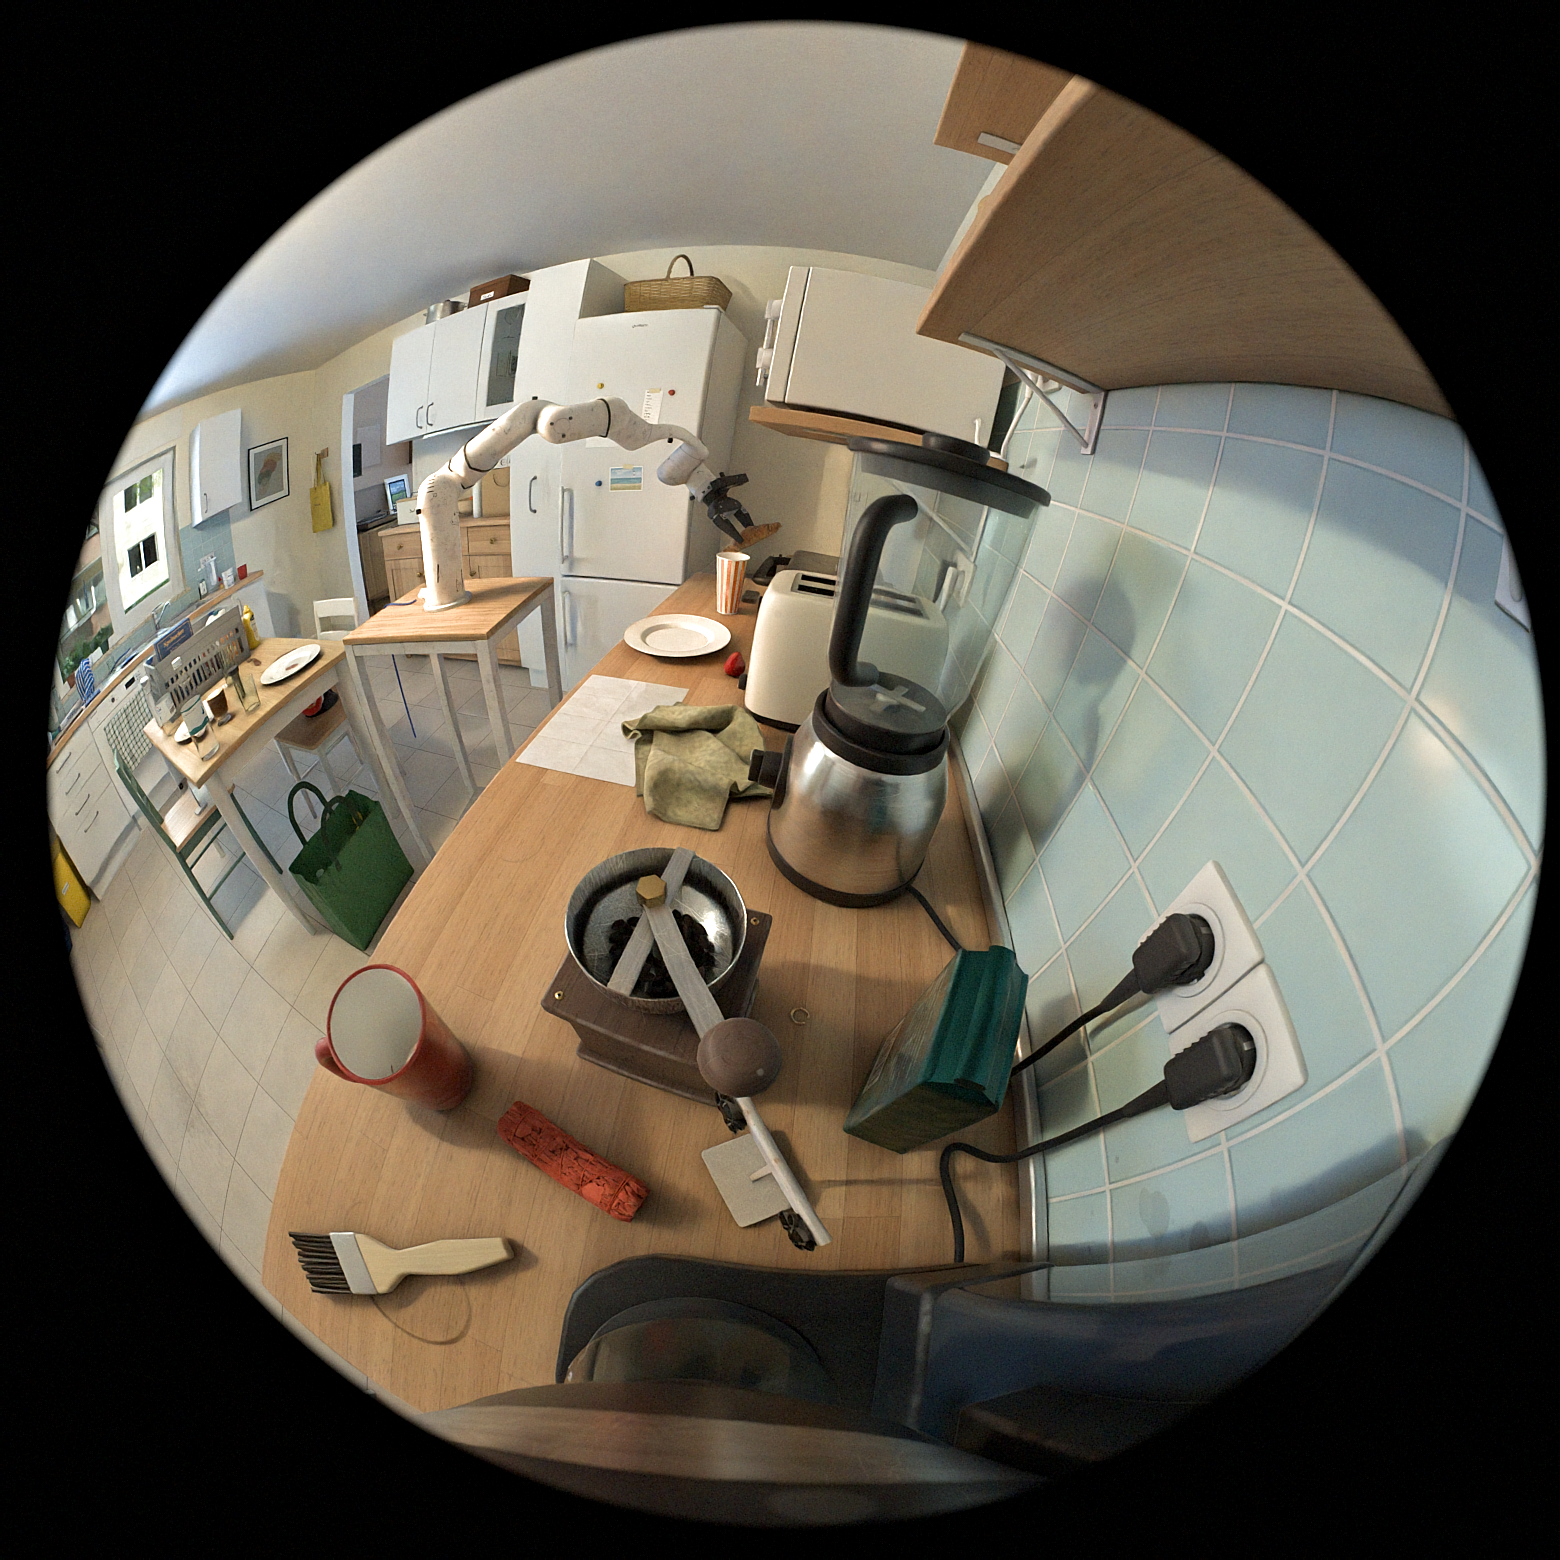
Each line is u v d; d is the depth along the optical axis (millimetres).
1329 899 105
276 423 1094
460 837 419
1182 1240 92
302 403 1235
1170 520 239
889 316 462
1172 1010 185
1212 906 179
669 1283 151
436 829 1456
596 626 1936
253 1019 605
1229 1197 85
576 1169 199
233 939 738
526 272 1183
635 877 277
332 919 914
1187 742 230
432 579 766
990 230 108
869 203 761
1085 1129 186
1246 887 163
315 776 1457
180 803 598
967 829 561
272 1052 580
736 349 1454
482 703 2121
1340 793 108
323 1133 147
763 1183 234
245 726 632
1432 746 52
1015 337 257
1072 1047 273
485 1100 237
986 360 485
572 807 486
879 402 558
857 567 240
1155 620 268
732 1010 247
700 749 576
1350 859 97
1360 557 82
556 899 393
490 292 1088
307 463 1636
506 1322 102
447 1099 209
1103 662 338
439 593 791
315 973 857
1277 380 91
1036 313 194
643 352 1200
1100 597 344
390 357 1339
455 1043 232
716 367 1329
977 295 199
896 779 375
